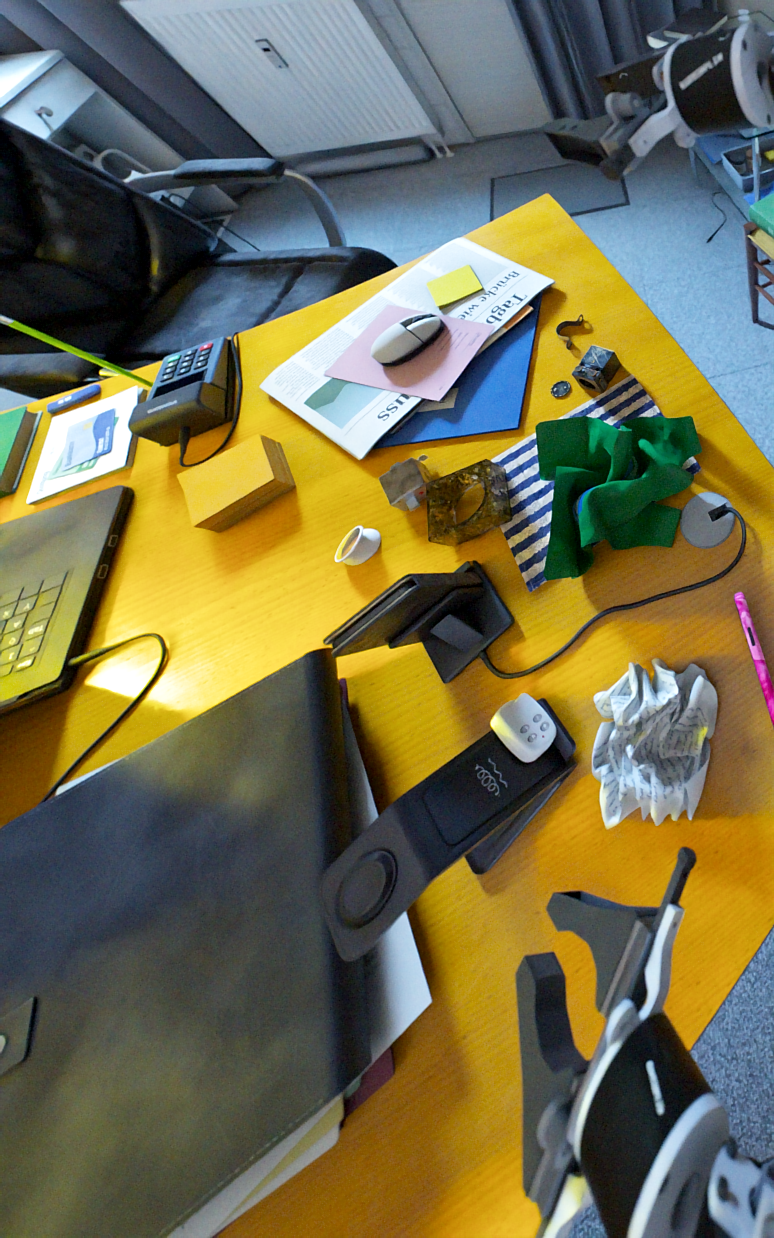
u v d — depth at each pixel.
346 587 0.569
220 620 0.549
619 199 2.139
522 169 2.281
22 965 0.358
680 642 0.536
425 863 0.344
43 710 0.501
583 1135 0.230
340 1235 0.332
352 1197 0.340
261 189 2.158
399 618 0.443
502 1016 0.386
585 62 2.206
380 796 0.462
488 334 0.760
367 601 0.560
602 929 0.294
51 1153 0.312
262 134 2.022
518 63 2.211
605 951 0.285
